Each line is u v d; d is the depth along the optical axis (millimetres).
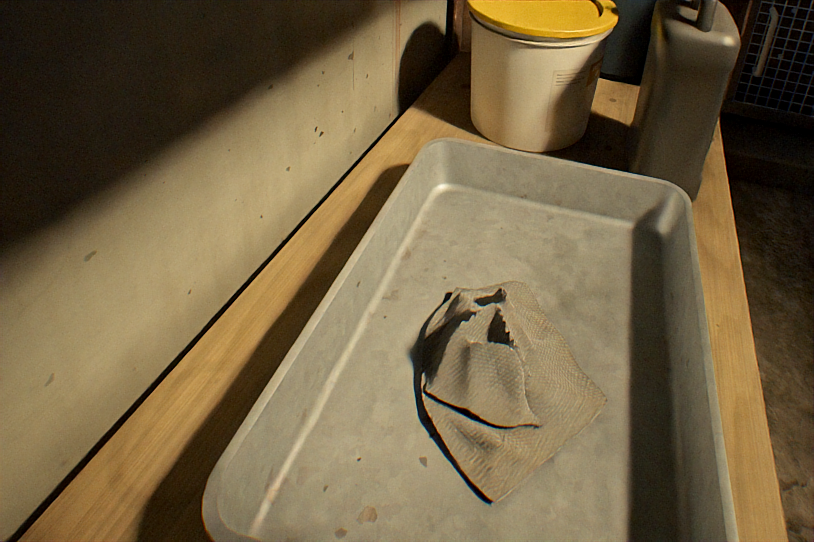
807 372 674
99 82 323
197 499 333
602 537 331
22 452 323
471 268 509
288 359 353
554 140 693
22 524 332
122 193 353
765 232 899
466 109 775
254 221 496
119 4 325
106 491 333
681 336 440
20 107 283
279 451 344
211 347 418
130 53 339
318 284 480
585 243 553
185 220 412
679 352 434
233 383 395
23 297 305
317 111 567
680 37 544
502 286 437
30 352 315
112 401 379
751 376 441
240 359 412
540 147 693
